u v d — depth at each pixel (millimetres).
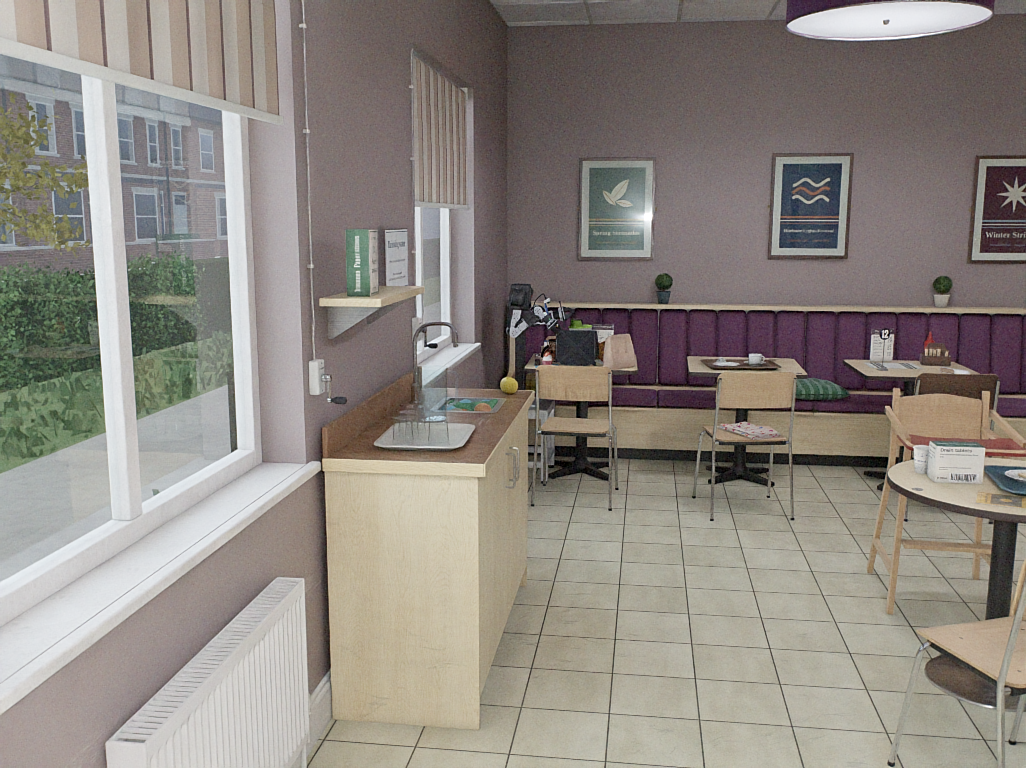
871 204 6819
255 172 2887
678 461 6758
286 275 2927
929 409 4379
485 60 6086
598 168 7021
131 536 2267
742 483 6198
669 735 3169
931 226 6789
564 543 5045
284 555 2857
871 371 5938
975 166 6664
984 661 2694
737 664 3676
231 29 2478
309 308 3016
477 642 3149
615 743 3121
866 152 6767
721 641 3876
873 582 4509
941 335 6764
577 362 6135
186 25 2238
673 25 6801
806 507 5683
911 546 4061
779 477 6343
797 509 5643
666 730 3200
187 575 2246
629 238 7074
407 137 4179
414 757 3037
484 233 6212
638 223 7047
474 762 3010
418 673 3196
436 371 4856
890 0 4130
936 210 6767
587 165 7028
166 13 2145
